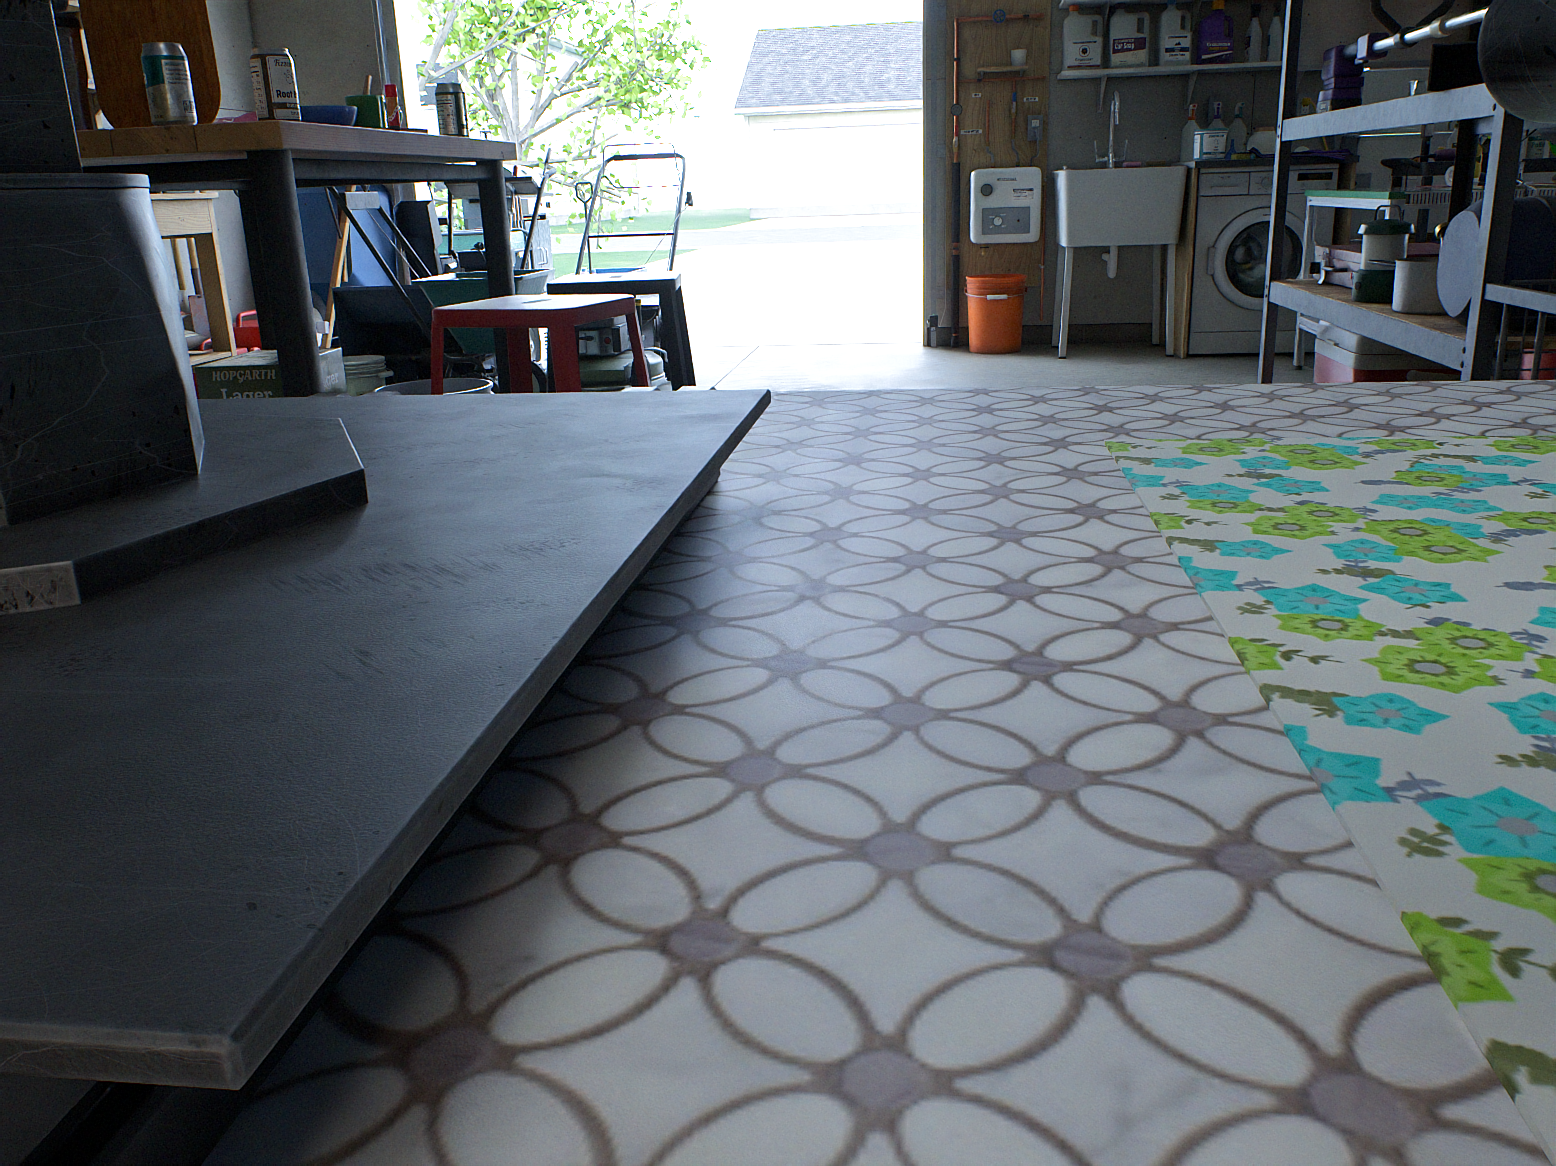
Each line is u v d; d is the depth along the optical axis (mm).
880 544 430
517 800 257
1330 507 449
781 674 318
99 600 244
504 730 184
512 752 279
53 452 276
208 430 376
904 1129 163
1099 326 6425
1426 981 189
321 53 6492
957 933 206
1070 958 198
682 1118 167
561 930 211
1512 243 2019
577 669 327
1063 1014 185
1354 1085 168
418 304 5195
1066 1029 181
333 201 6439
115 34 1993
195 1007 118
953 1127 163
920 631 345
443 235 7942
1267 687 295
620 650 339
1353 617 338
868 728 285
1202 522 436
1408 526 422
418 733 178
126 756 174
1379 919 205
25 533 261
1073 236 5743
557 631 217
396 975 200
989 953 200
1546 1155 154
